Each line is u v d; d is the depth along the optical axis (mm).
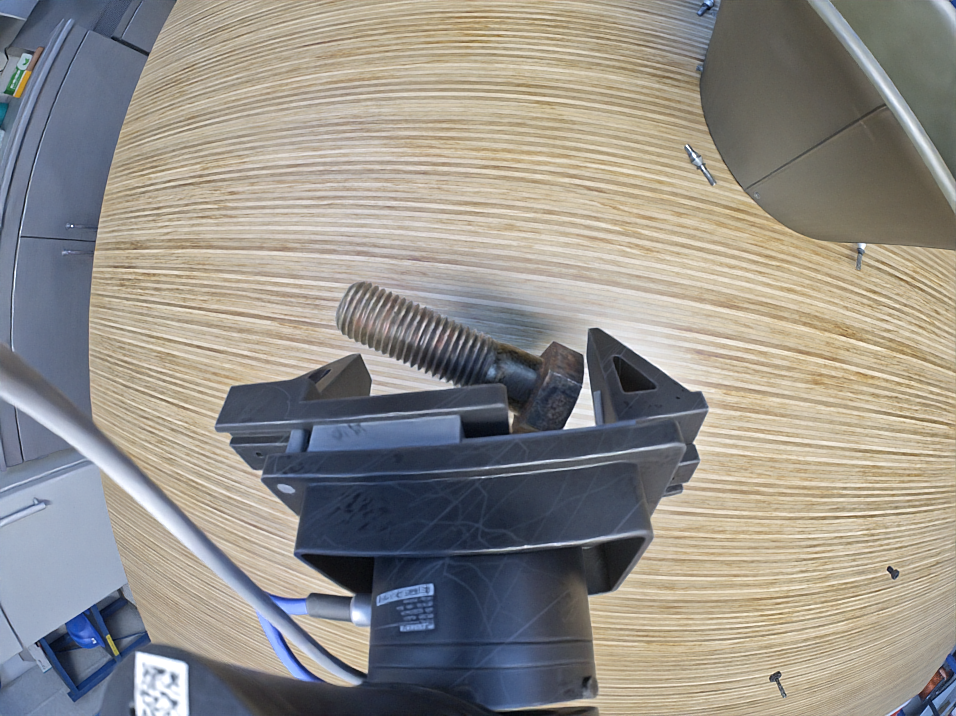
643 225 303
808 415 292
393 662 71
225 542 408
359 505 92
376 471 93
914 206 107
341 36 323
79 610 756
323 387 127
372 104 326
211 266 370
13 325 628
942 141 133
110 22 658
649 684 342
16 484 624
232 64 345
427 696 54
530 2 291
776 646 313
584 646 77
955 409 245
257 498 389
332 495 94
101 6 631
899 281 256
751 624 317
